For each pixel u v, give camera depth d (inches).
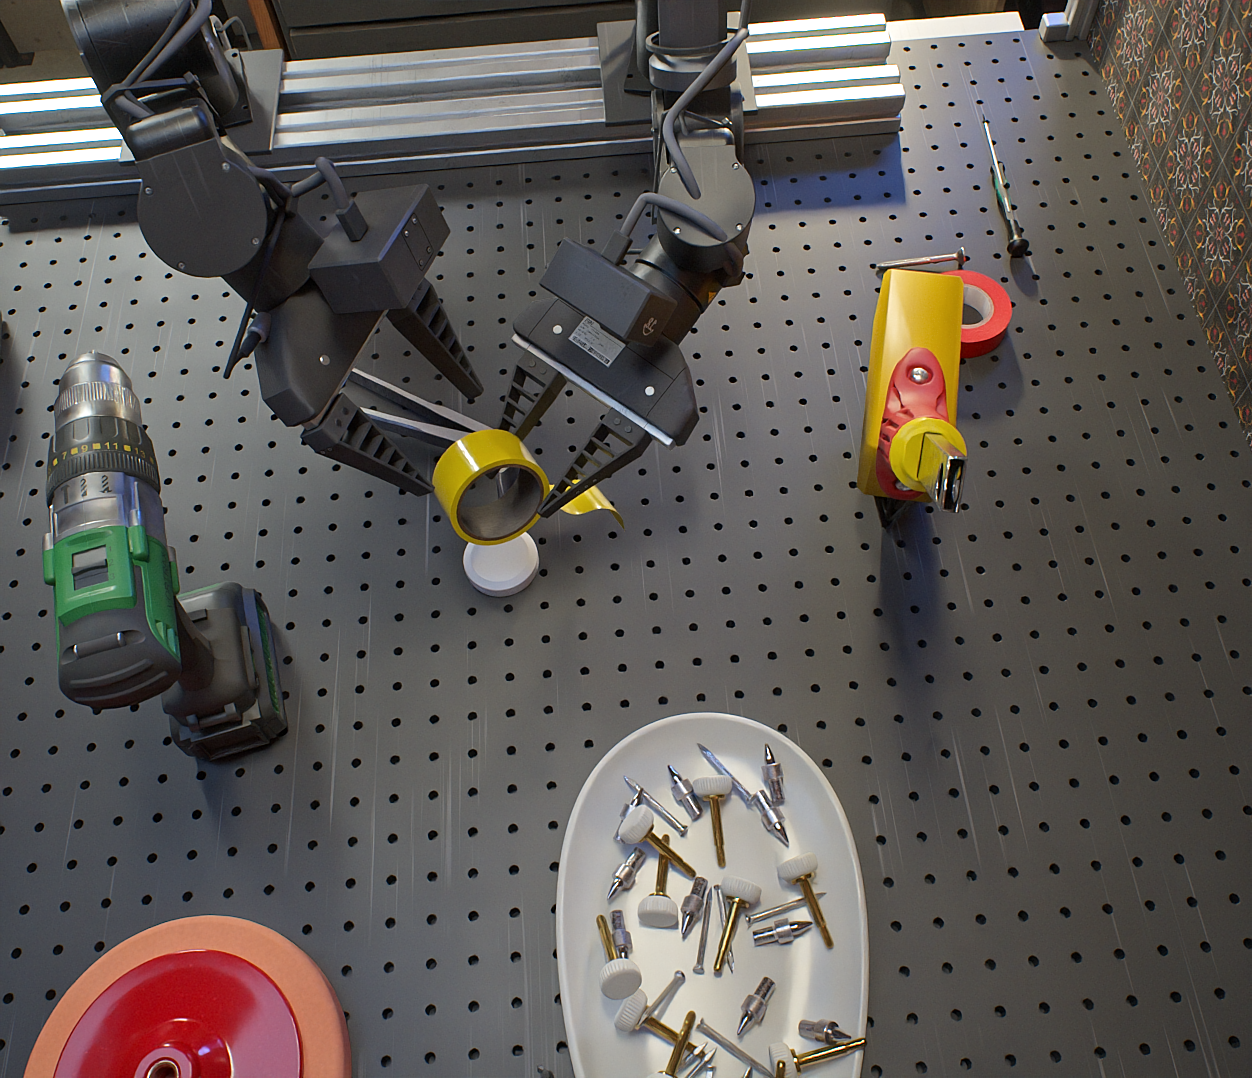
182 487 34.70
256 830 29.50
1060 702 30.33
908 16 88.28
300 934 28.20
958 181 39.56
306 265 25.41
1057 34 42.53
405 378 36.46
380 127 39.68
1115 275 37.28
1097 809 28.92
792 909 27.65
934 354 30.62
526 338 30.85
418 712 30.89
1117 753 29.60
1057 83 41.73
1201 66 34.87
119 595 22.79
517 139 39.87
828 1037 25.42
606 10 73.69
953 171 39.80
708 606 32.09
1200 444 34.03
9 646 32.33
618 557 32.95
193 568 33.49
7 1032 27.36
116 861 29.63
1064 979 27.02
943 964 27.49
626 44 40.92
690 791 28.67
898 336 30.95
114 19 22.29
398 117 39.95
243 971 26.66
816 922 27.13
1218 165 34.36
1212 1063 26.04
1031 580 32.09
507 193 40.12
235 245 22.63
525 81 41.10
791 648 31.37
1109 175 39.42
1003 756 29.68
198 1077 25.06
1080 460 33.92
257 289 24.19
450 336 29.55
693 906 27.26
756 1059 26.09
